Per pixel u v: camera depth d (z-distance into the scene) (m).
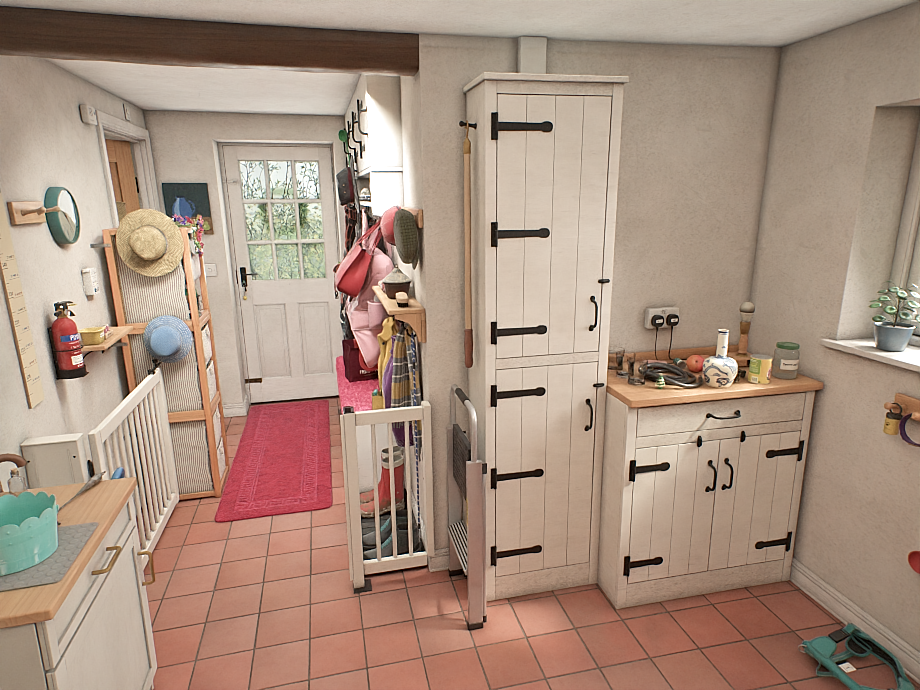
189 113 4.039
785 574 2.581
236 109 3.943
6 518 1.533
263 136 4.175
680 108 2.425
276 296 4.671
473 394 2.419
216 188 4.185
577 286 2.217
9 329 2.083
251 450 3.944
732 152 2.526
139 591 1.930
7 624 1.287
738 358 2.555
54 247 2.478
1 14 1.858
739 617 2.372
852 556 2.300
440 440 2.534
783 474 2.445
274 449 3.960
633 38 2.249
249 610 2.440
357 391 3.563
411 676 2.096
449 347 2.442
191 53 1.987
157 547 2.891
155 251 2.878
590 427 2.334
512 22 2.009
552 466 2.381
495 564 2.416
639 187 2.467
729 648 2.215
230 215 4.457
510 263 2.134
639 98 2.375
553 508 2.430
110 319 3.049
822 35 2.274
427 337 2.411
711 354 2.731
